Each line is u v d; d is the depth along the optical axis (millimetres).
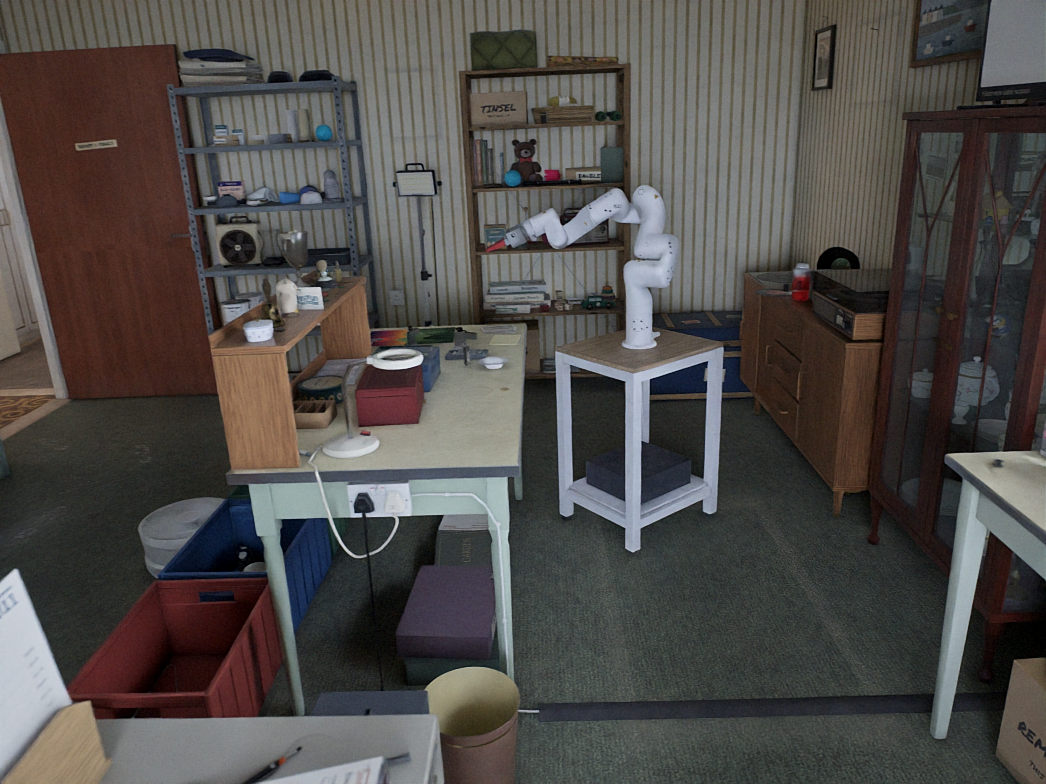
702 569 2714
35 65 4239
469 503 1888
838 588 2568
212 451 3947
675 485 2975
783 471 3445
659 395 4364
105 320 4684
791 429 3327
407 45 4321
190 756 1017
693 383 4343
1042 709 1691
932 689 2094
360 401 2054
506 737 1710
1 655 857
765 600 2522
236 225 4330
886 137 3315
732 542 2880
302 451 1904
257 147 4086
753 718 2023
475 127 4093
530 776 1871
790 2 4216
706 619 2439
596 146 4470
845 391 2747
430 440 1965
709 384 2905
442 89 4390
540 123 4159
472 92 4392
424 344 2870
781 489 3278
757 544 2859
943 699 1885
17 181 4479
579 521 3085
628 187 4172
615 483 2923
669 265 2720
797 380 3227
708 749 1929
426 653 2194
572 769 1887
